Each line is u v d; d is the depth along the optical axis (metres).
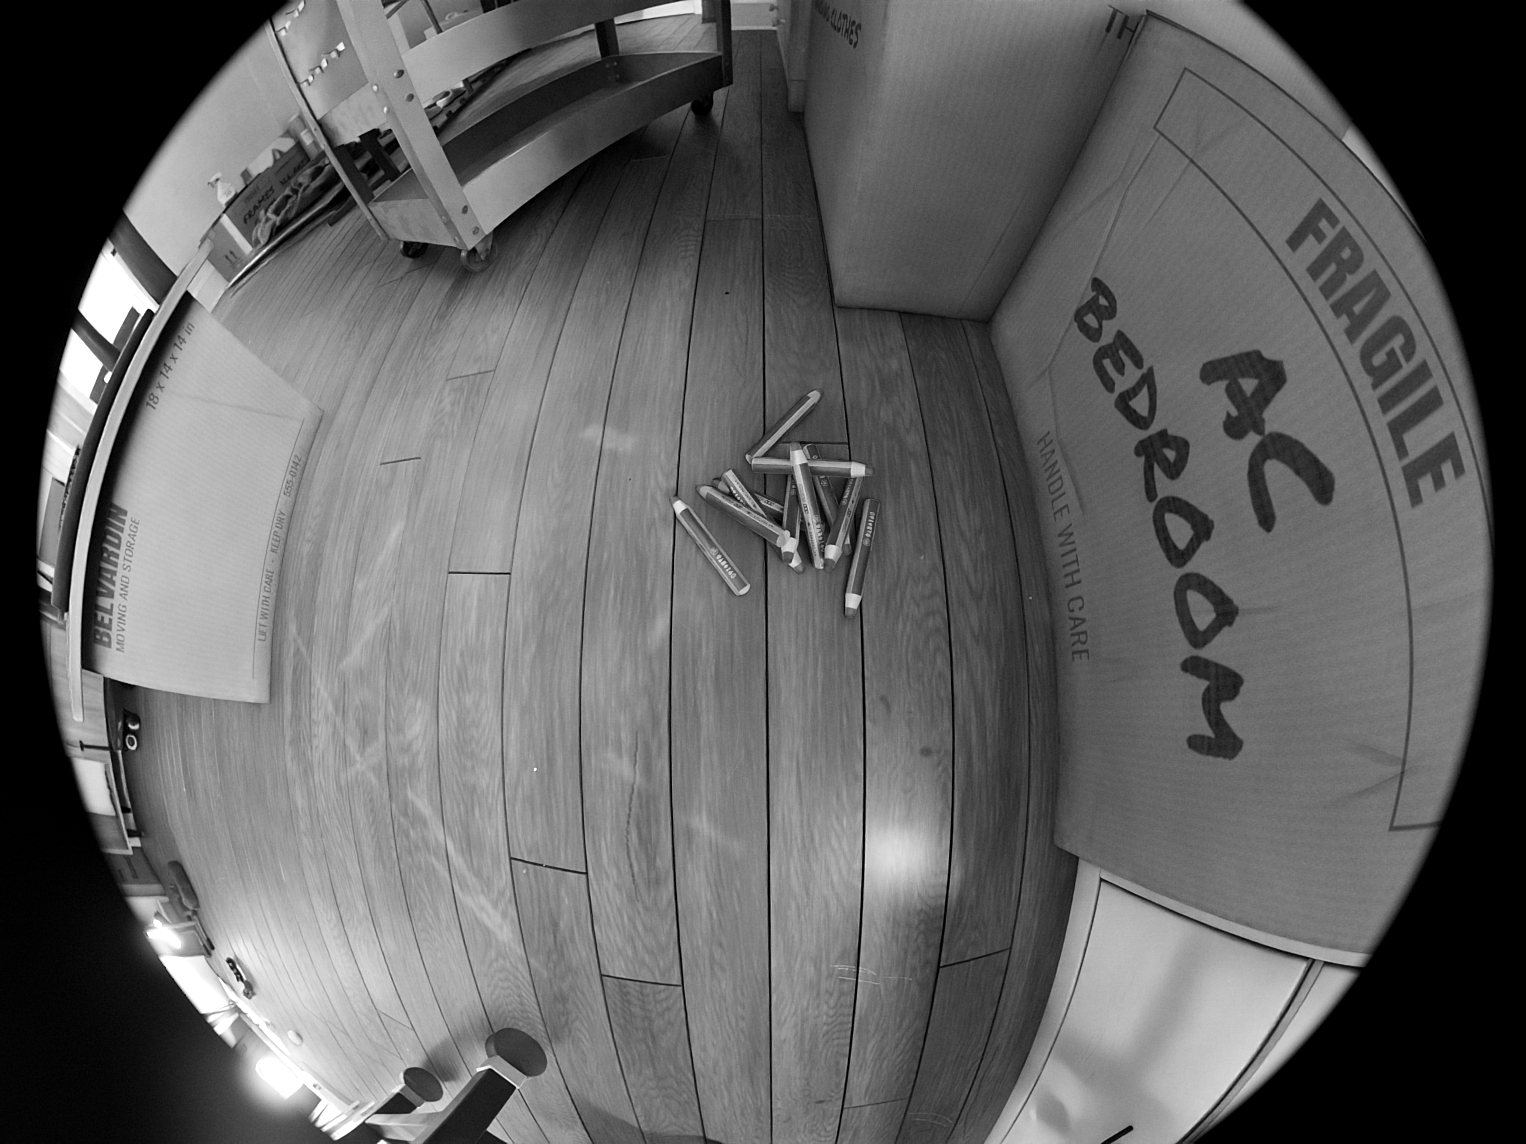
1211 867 0.133
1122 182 0.190
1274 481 0.134
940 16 0.136
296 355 0.508
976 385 0.458
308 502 0.418
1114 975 0.192
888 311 0.485
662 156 0.605
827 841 0.335
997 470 0.429
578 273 0.506
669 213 0.543
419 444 0.436
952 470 0.427
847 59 0.253
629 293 0.492
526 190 0.453
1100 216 0.232
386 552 0.399
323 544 0.401
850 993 0.286
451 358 0.472
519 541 0.404
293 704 0.342
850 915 0.313
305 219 0.645
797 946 0.304
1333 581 0.092
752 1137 0.202
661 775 0.349
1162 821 0.195
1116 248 0.228
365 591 0.386
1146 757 0.230
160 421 0.138
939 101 0.217
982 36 0.144
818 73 0.404
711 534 0.407
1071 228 0.275
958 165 0.277
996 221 0.330
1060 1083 0.149
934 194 0.314
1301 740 0.098
